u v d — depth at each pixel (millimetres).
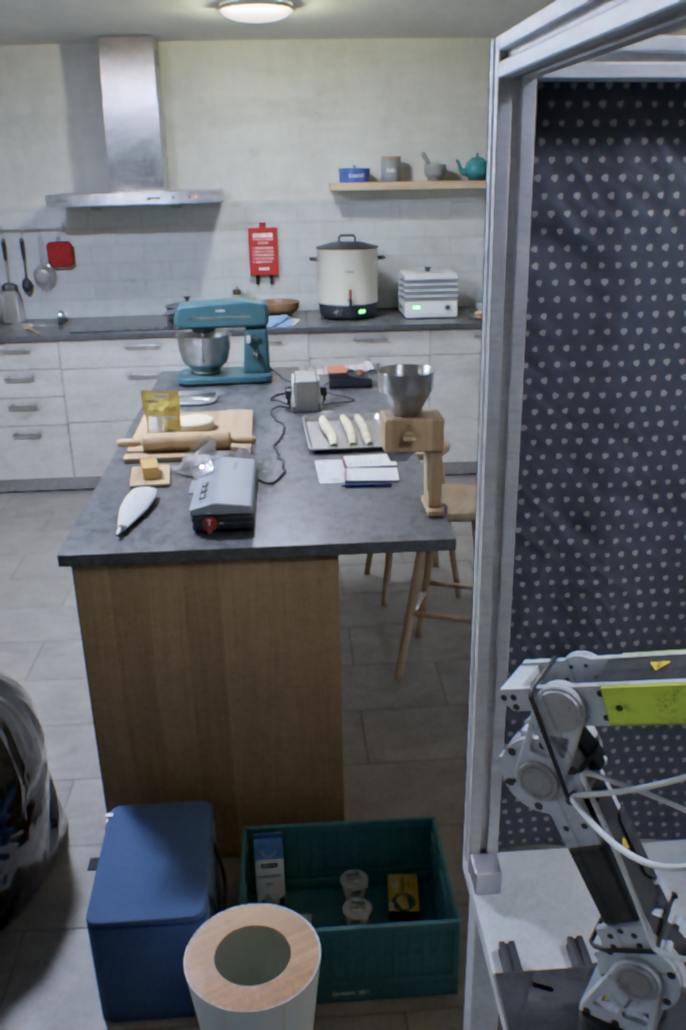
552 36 713
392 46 5029
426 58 5062
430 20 4400
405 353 5050
